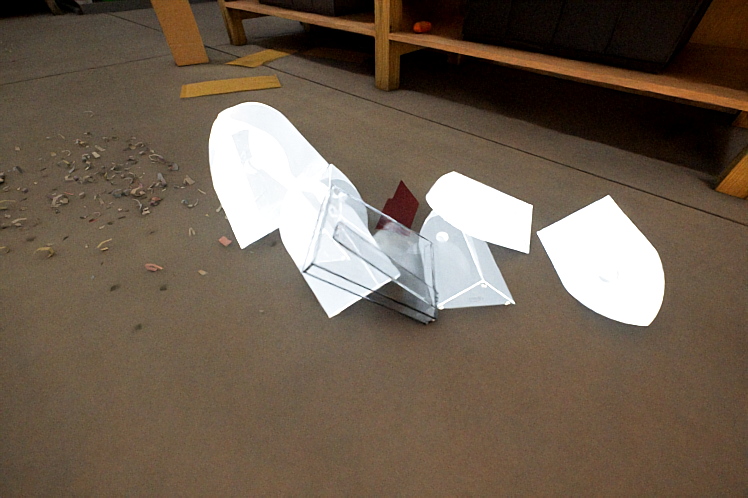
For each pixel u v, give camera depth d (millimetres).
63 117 926
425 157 772
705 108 1009
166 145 806
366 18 1165
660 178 712
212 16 2140
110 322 435
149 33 1746
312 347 410
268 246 544
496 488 306
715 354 408
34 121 904
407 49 1091
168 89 1104
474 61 1391
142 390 370
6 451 325
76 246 541
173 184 679
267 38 1681
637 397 368
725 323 441
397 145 816
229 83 1142
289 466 317
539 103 1036
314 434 338
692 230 583
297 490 304
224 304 457
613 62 739
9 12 2190
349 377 383
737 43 899
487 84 1169
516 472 315
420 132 872
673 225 593
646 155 788
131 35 1707
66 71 1242
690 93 623
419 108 997
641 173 726
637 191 674
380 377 383
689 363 399
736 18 877
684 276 503
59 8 2329
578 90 1130
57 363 392
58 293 469
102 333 422
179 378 380
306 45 1577
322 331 427
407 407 358
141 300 461
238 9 1486
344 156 772
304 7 1249
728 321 443
